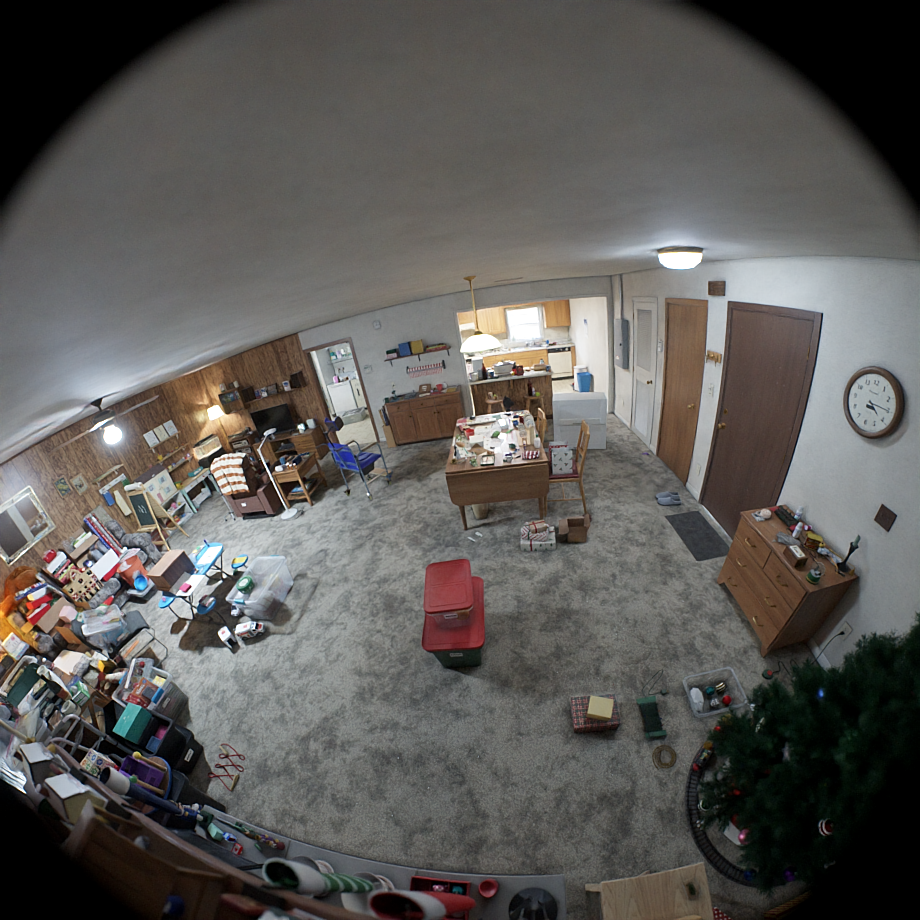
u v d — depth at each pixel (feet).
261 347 17.794
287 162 1.002
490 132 1.104
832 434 4.377
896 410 2.779
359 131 0.927
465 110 0.900
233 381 19.043
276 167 1.010
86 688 4.304
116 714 4.754
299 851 3.048
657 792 3.895
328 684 6.994
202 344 6.538
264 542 12.941
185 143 0.602
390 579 9.957
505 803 4.375
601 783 4.320
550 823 3.935
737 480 7.924
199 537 14.321
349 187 1.466
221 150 0.734
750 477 7.310
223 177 0.915
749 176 1.308
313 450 19.690
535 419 19.293
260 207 1.347
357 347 17.693
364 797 4.690
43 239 0.565
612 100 0.805
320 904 1.131
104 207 0.662
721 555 8.011
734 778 2.959
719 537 8.599
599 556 9.193
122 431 13.023
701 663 5.684
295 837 3.958
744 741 3.019
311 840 3.933
